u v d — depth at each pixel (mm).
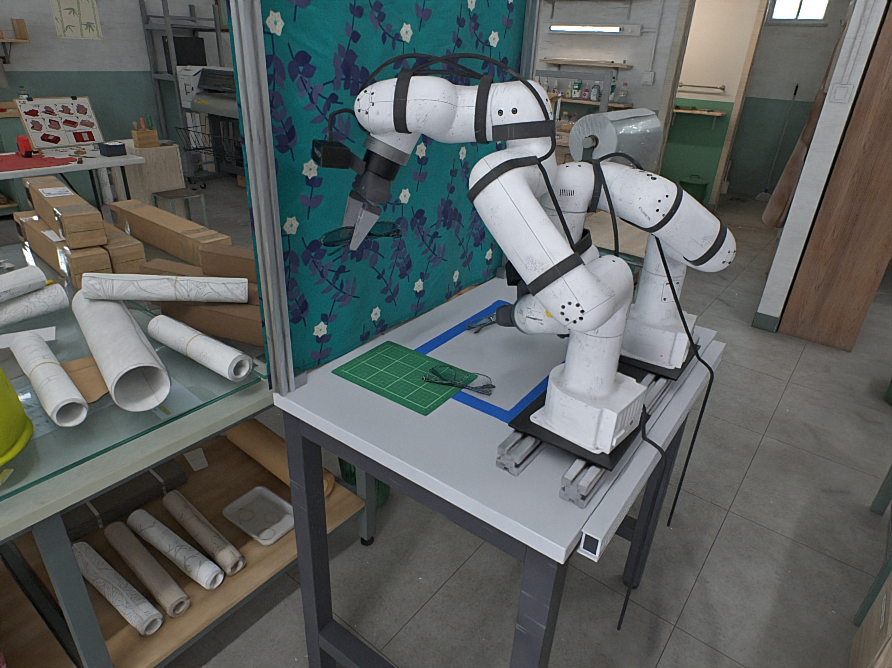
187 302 1377
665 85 4269
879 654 1285
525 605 857
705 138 5852
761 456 2361
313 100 947
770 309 3420
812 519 2047
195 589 1448
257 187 888
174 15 5991
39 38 5158
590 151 2267
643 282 1111
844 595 1759
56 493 969
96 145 3935
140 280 1283
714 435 2478
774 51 6309
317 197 1017
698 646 1585
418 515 1980
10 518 915
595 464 849
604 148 2263
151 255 1852
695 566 1834
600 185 910
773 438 2478
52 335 1340
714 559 1863
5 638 1310
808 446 2437
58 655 1280
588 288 721
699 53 5634
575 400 862
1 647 1291
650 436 992
